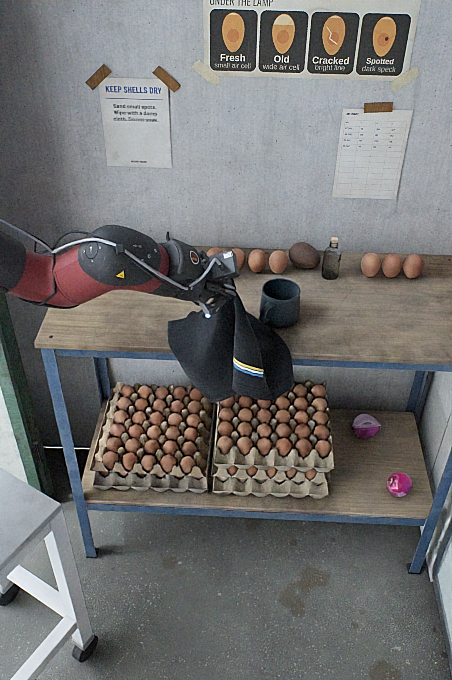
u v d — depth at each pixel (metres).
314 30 1.341
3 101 1.465
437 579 1.742
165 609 1.785
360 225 1.621
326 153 1.508
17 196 1.614
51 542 1.348
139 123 1.480
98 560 1.893
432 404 1.902
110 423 1.801
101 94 1.442
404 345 1.386
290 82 1.410
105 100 1.450
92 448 1.866
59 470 2.133
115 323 1.428
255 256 1.534
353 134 1.474
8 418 1.746
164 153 1.522
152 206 1.614
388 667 1.678
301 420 1.744
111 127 1.489
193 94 1.436
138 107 1.457
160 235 1.665
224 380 1.383
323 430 1.706
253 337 1.293
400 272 1.588
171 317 1.446
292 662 1.684
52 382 1.458
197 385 1.402
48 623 1.752
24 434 1.770
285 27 1.340
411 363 1.379
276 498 1.746
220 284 1.237
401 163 1.512
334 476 1.803
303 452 1.672
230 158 1.526
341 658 1.693
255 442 1.705
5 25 1.364
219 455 1.675
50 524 1.299
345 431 1.926
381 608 1.796
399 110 1.435
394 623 1.764
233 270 1.126
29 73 1.424
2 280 0.999
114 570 1.870
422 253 1.664
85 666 1.670
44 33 1.370
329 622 1.764
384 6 1.307
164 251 1.071
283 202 1.591
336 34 1.344
